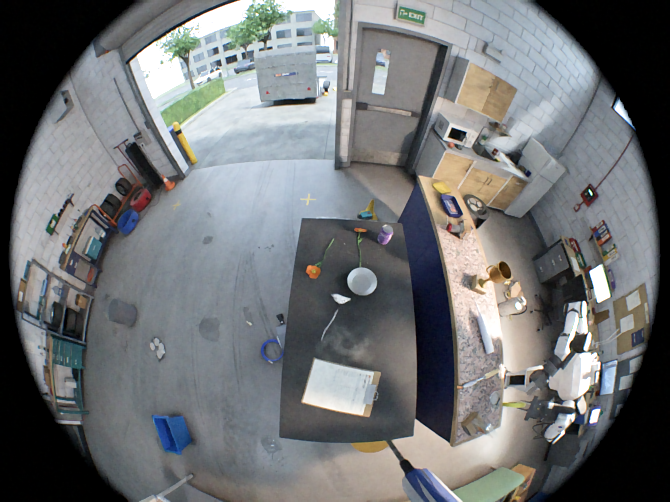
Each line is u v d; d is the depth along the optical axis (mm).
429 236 1229
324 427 611
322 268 979
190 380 1319
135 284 1749
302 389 697
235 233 2165
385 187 2598
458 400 642
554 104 809
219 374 1402
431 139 2050
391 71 1491
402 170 2832
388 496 765
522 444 742
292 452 1080
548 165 1348
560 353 333
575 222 1411
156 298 1698
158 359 1354
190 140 3654
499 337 783
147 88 1108
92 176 1401
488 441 953
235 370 1442
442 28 742
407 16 711
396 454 450
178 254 2004
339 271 973
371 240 1067
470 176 2021
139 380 1156
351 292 921
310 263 990
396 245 1056
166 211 2378
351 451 1106
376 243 1058
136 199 2371
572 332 333
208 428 1089
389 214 2351
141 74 829
